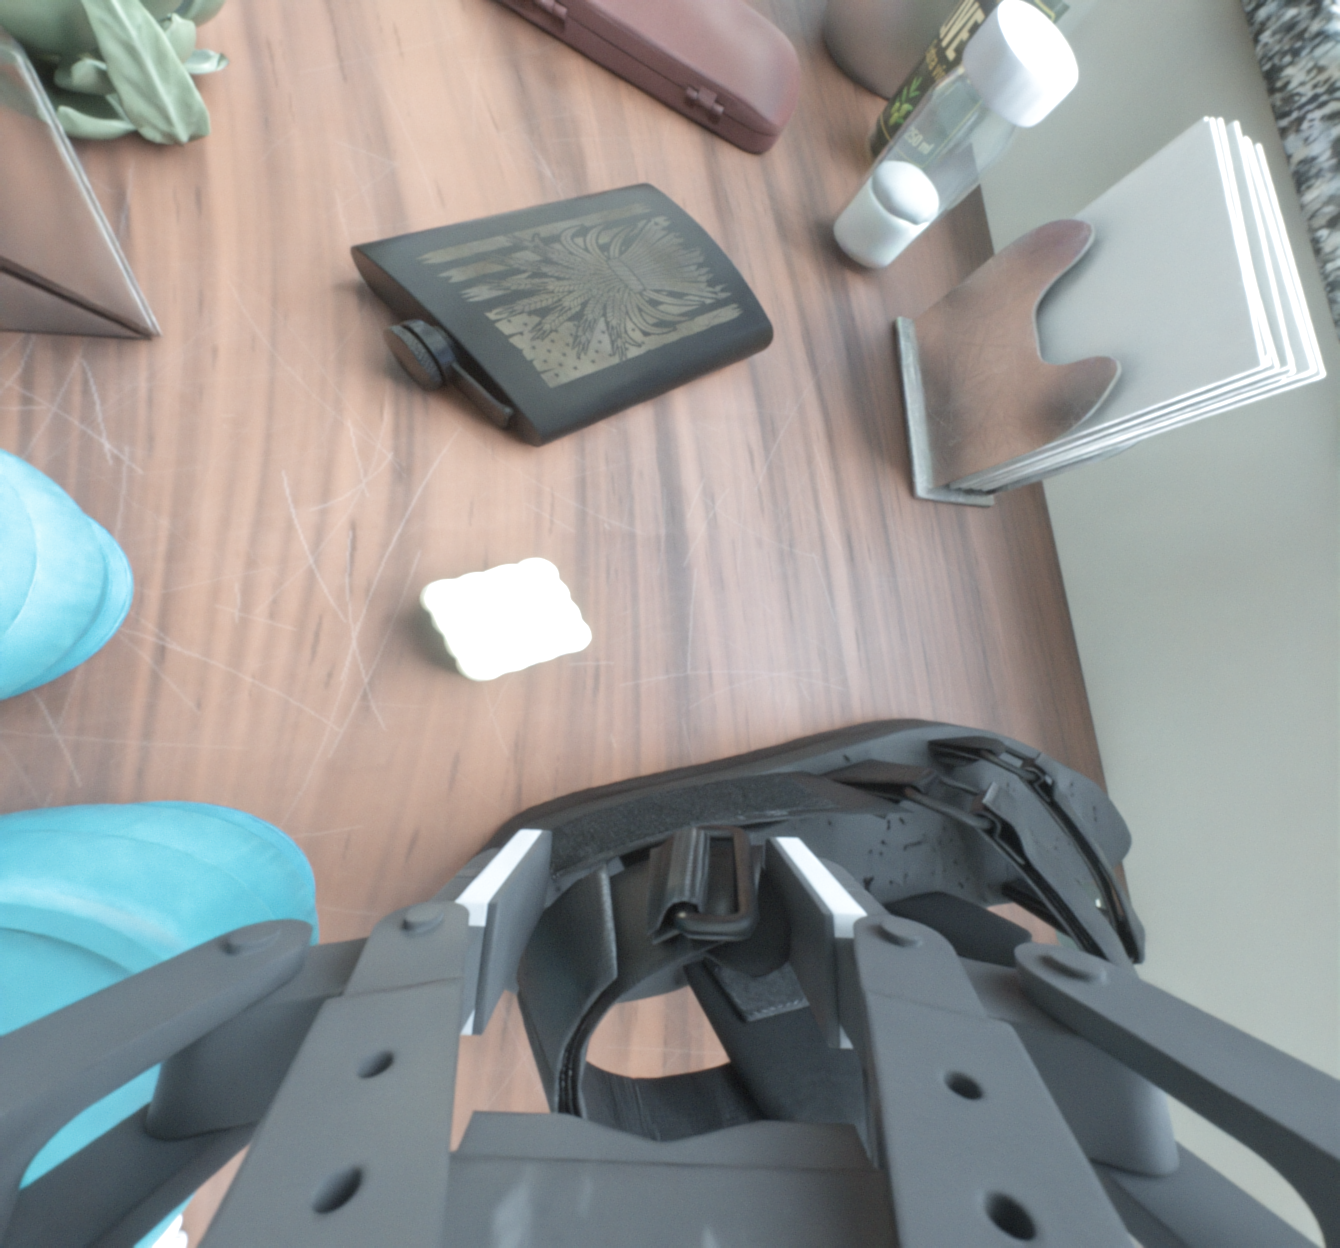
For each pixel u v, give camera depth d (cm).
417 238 14.6
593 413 16.3
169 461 13.2
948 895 16.6
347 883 13.2
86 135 13.0
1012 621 24.4
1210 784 24.8
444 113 17.5
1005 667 23.7
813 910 7.2
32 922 6.8
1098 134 27.5
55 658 10.0
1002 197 32.6
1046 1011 5.2
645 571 17.7
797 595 19.9
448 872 14.1
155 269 13.7
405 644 14.6
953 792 18.1
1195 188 14.7
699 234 18.0
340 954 6.0
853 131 25.6
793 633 19.6
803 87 24.7
